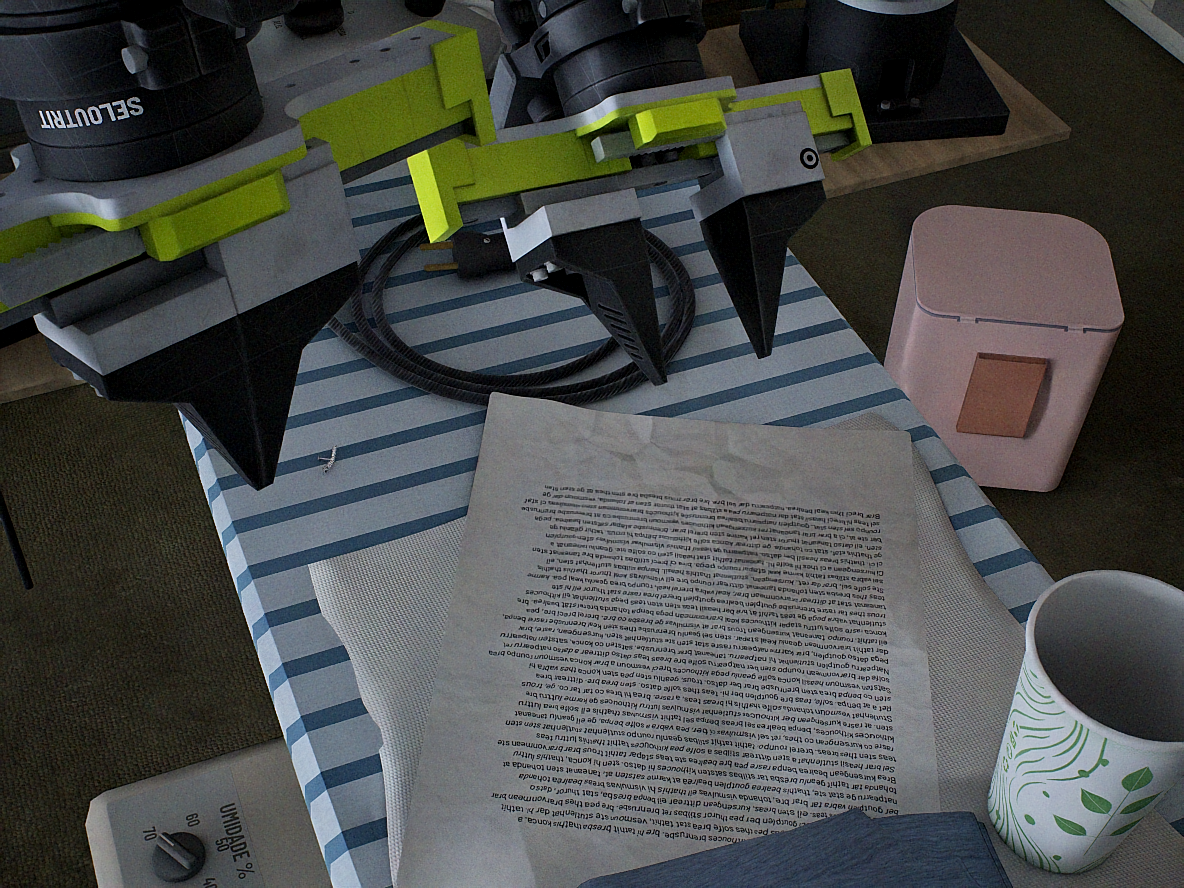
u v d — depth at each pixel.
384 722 0.654
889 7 0.923
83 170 0.356
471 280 0.866
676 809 0.628
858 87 0.964
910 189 2.442
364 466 0.761
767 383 0.814
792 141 0.591
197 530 1.883
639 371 0.808
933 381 1.856
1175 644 0.586
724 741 0.653
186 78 0.339
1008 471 1.953
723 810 0.629
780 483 0.760
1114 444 2.047
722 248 0.603
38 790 1.619
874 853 0.603
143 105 0.348
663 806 0.629
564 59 0.570
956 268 1.837
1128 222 2.400
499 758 0.642
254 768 1.080
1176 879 0.614
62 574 1.827
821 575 0.720
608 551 0.725
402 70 0.409
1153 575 1.886
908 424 0.796
